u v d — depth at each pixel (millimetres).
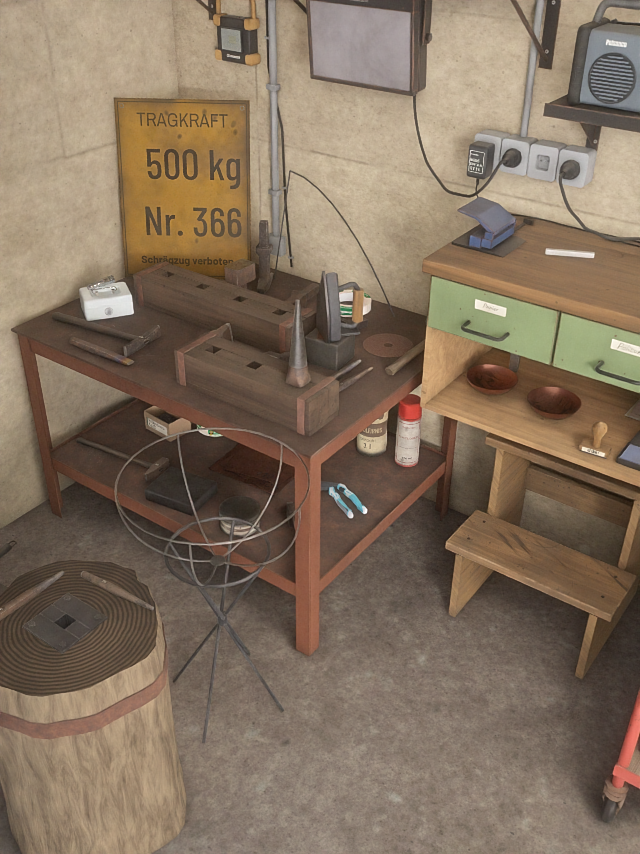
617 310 1704
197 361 2021
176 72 2559
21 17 2110
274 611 2322
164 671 1586
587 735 2011
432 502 2705
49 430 2615
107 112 2406
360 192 2372
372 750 1974
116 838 1692
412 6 1866
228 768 1933
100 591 1666
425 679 2140
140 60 2439
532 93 1976
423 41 1924
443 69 2084
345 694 2101
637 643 2241
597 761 1955
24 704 1474
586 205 2027
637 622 2300
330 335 2107
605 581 2098
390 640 2242
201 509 2345
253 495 2396
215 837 1801
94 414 2744
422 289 2392
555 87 1952
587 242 1986
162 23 2459
